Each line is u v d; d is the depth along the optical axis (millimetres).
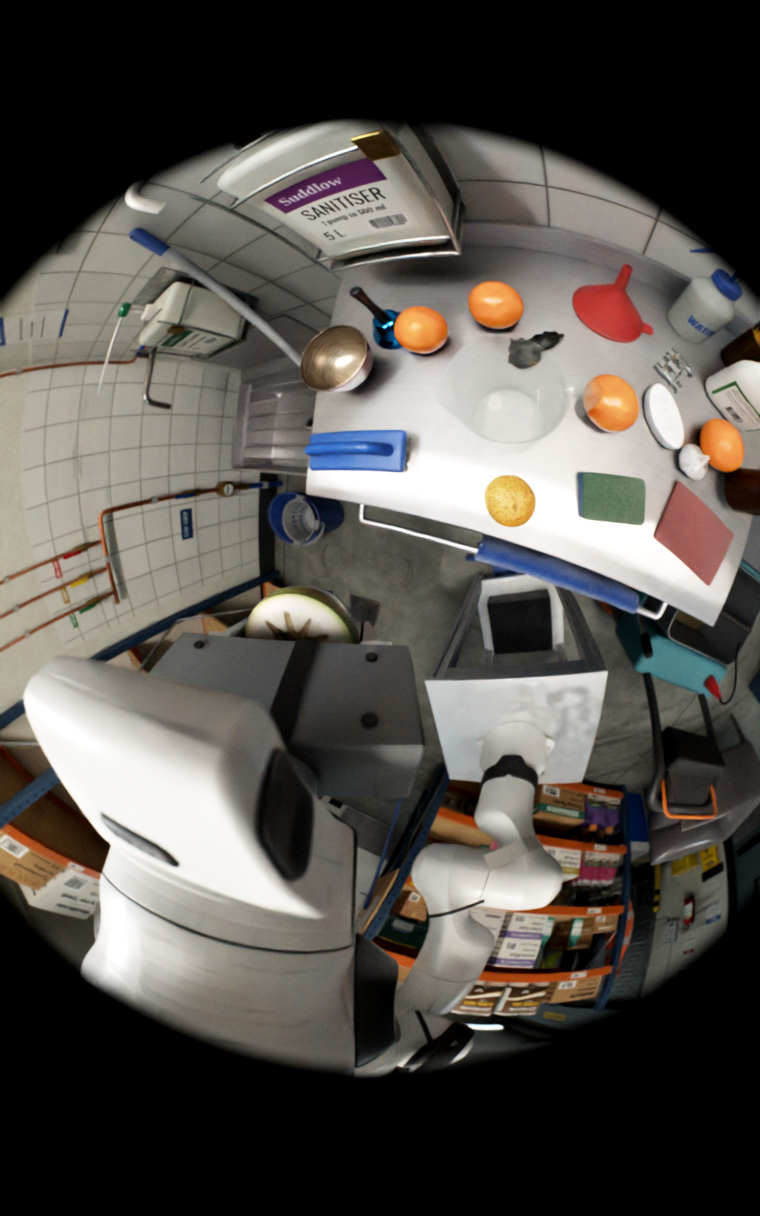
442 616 1463
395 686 117
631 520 251
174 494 988
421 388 334
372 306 229
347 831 69
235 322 387
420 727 98
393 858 1518
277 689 111
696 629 564
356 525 1489
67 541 596
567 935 449
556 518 327
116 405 565
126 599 940
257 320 348
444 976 106
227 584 1541
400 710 105
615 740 1199
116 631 914
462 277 214
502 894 209
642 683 1033
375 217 92
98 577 777
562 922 582
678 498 215
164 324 258
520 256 151
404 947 800
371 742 91
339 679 119
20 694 406
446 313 260
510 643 1086
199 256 149
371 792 109
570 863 821
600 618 1073
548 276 156
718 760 235
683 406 157
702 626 544
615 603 355
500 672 530
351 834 70
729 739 680
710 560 208
